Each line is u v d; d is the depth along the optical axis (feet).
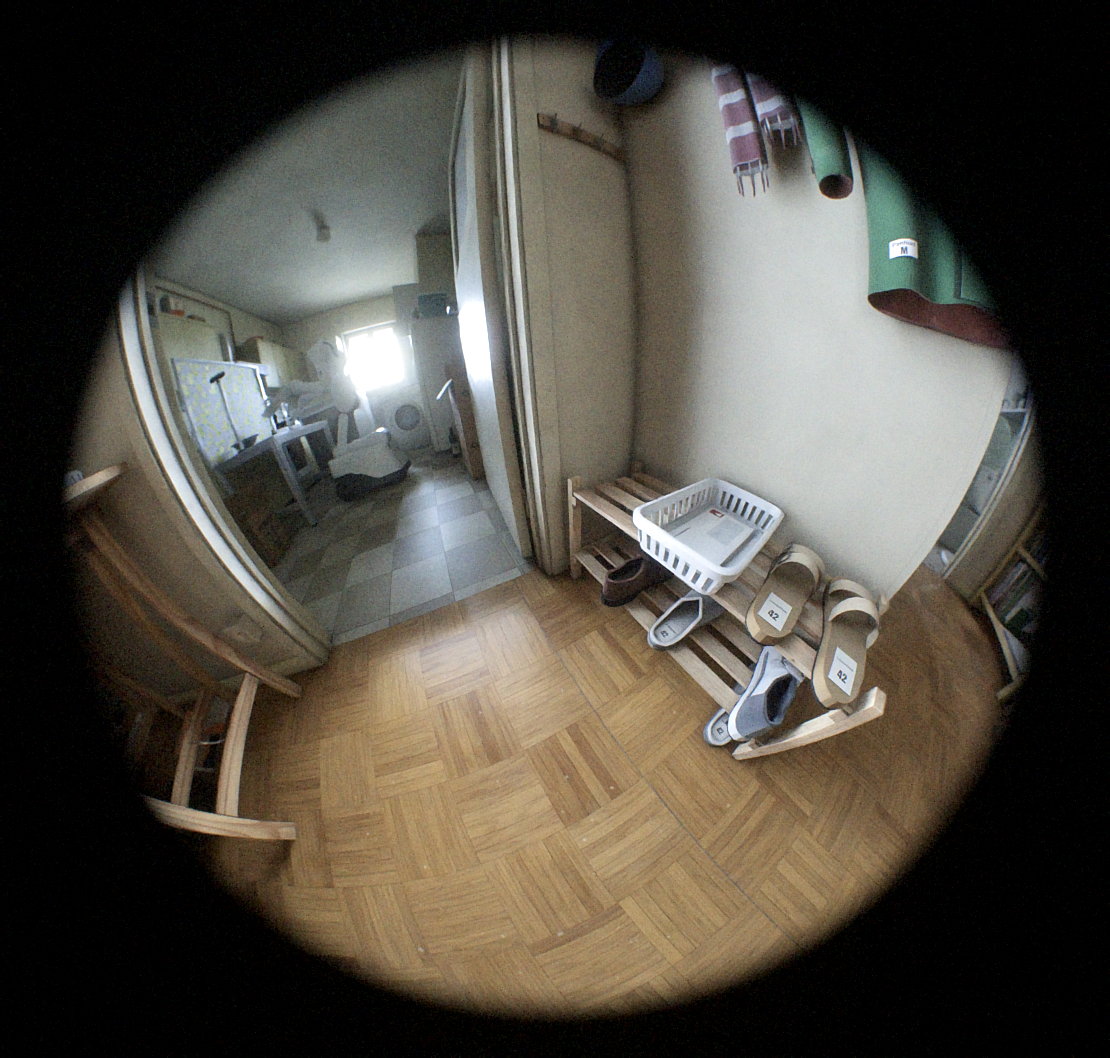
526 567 2.723
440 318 5.265
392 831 0.582
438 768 1.023
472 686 1.578
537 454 1.787
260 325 3.672
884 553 0.576
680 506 1.625
